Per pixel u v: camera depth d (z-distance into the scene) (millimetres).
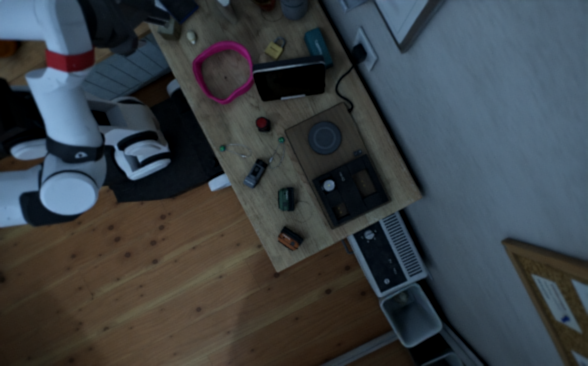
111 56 1336
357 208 817
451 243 877
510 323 750
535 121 360
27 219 499
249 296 1739
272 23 860
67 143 487
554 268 450
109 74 1452
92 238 1780
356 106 852
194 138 1545
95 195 522
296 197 864
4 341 1819
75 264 1788
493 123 436
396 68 647
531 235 483
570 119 314
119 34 553
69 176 488
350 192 817
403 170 848
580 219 369
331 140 834
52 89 440
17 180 493
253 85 865
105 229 1775
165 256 1760
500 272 660
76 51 430
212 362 1756
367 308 1706
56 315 1799
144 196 1586
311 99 858
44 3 381
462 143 545
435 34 460
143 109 1113
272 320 1734
